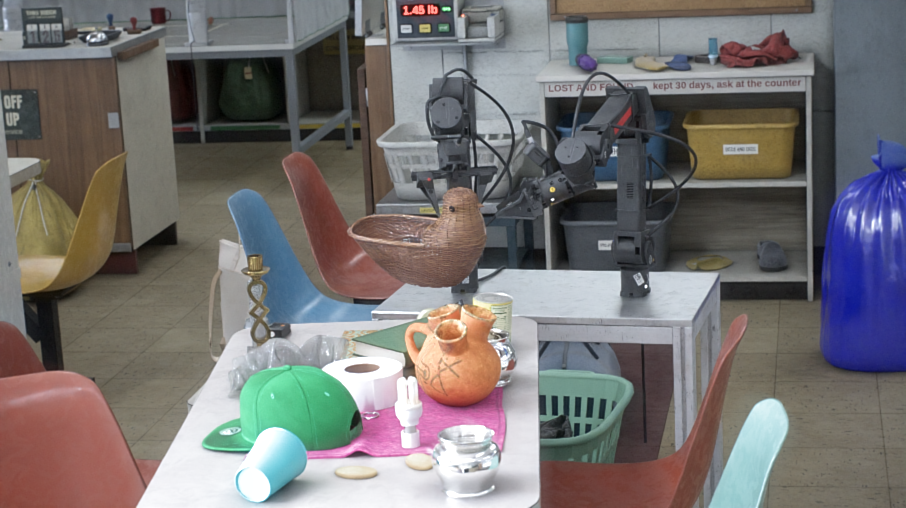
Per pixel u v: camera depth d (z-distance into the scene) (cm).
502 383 343.7
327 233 556.9
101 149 754.8
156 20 1011.9
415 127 720.8
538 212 371.4
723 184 670.1
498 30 699.3
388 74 725.1
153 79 789.2
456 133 378.3
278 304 502.3
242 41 913.7
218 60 1091.6
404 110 727.6
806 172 680.1
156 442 559.0
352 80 1088.2
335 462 309.8
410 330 337.2
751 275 677.9
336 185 927.6
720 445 429.4
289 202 893.1
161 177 798.1
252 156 1018.4
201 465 311.8
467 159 407.8
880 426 539.5
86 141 755.1
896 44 654.1
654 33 703.5
